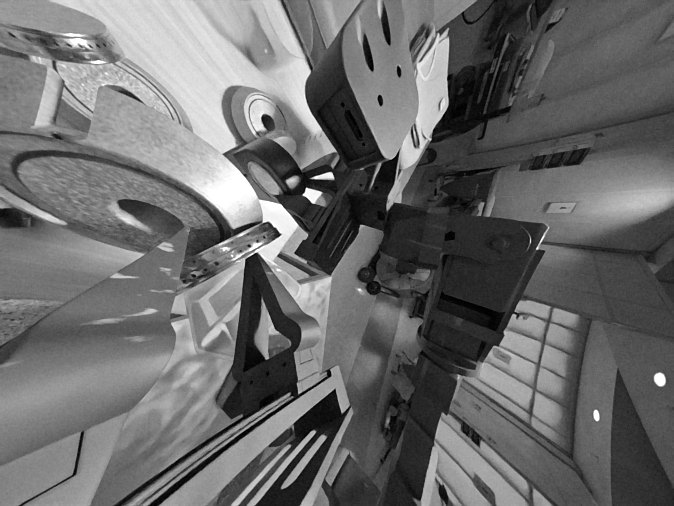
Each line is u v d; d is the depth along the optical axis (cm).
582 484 386.7
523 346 497.9
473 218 10.5
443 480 503.3
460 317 13.1
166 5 23.6
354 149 8.8
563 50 336.1
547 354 475.8
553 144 329.9
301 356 9.4
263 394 9.1
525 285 10.5
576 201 387.9
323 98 7.1
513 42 238.9
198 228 9.8
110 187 7.9
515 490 442.8
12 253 20.6
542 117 367.8
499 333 11.5
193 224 9.5
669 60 304.7
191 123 25.9
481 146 431.9
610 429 356.3
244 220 10.3
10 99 6.6
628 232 375.6
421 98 68.6
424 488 17.4
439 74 74.6
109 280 5.6
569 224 406.9
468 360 13.1
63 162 7.2
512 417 478.0
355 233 18.2
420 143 75.4
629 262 367.7
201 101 26.2
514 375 495.0
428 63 68.6
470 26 275.5
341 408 10.1
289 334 9.5
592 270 360.9
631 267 358.0
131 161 7.2
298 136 37.1
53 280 22.1
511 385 494.3
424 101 71.5
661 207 349.5
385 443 493.1
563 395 454.0
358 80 6.5
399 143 8.7
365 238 211.7
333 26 49.2
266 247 37.4
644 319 284.3
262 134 29.2
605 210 375.8
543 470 365.4
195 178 7.9
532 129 379.3
